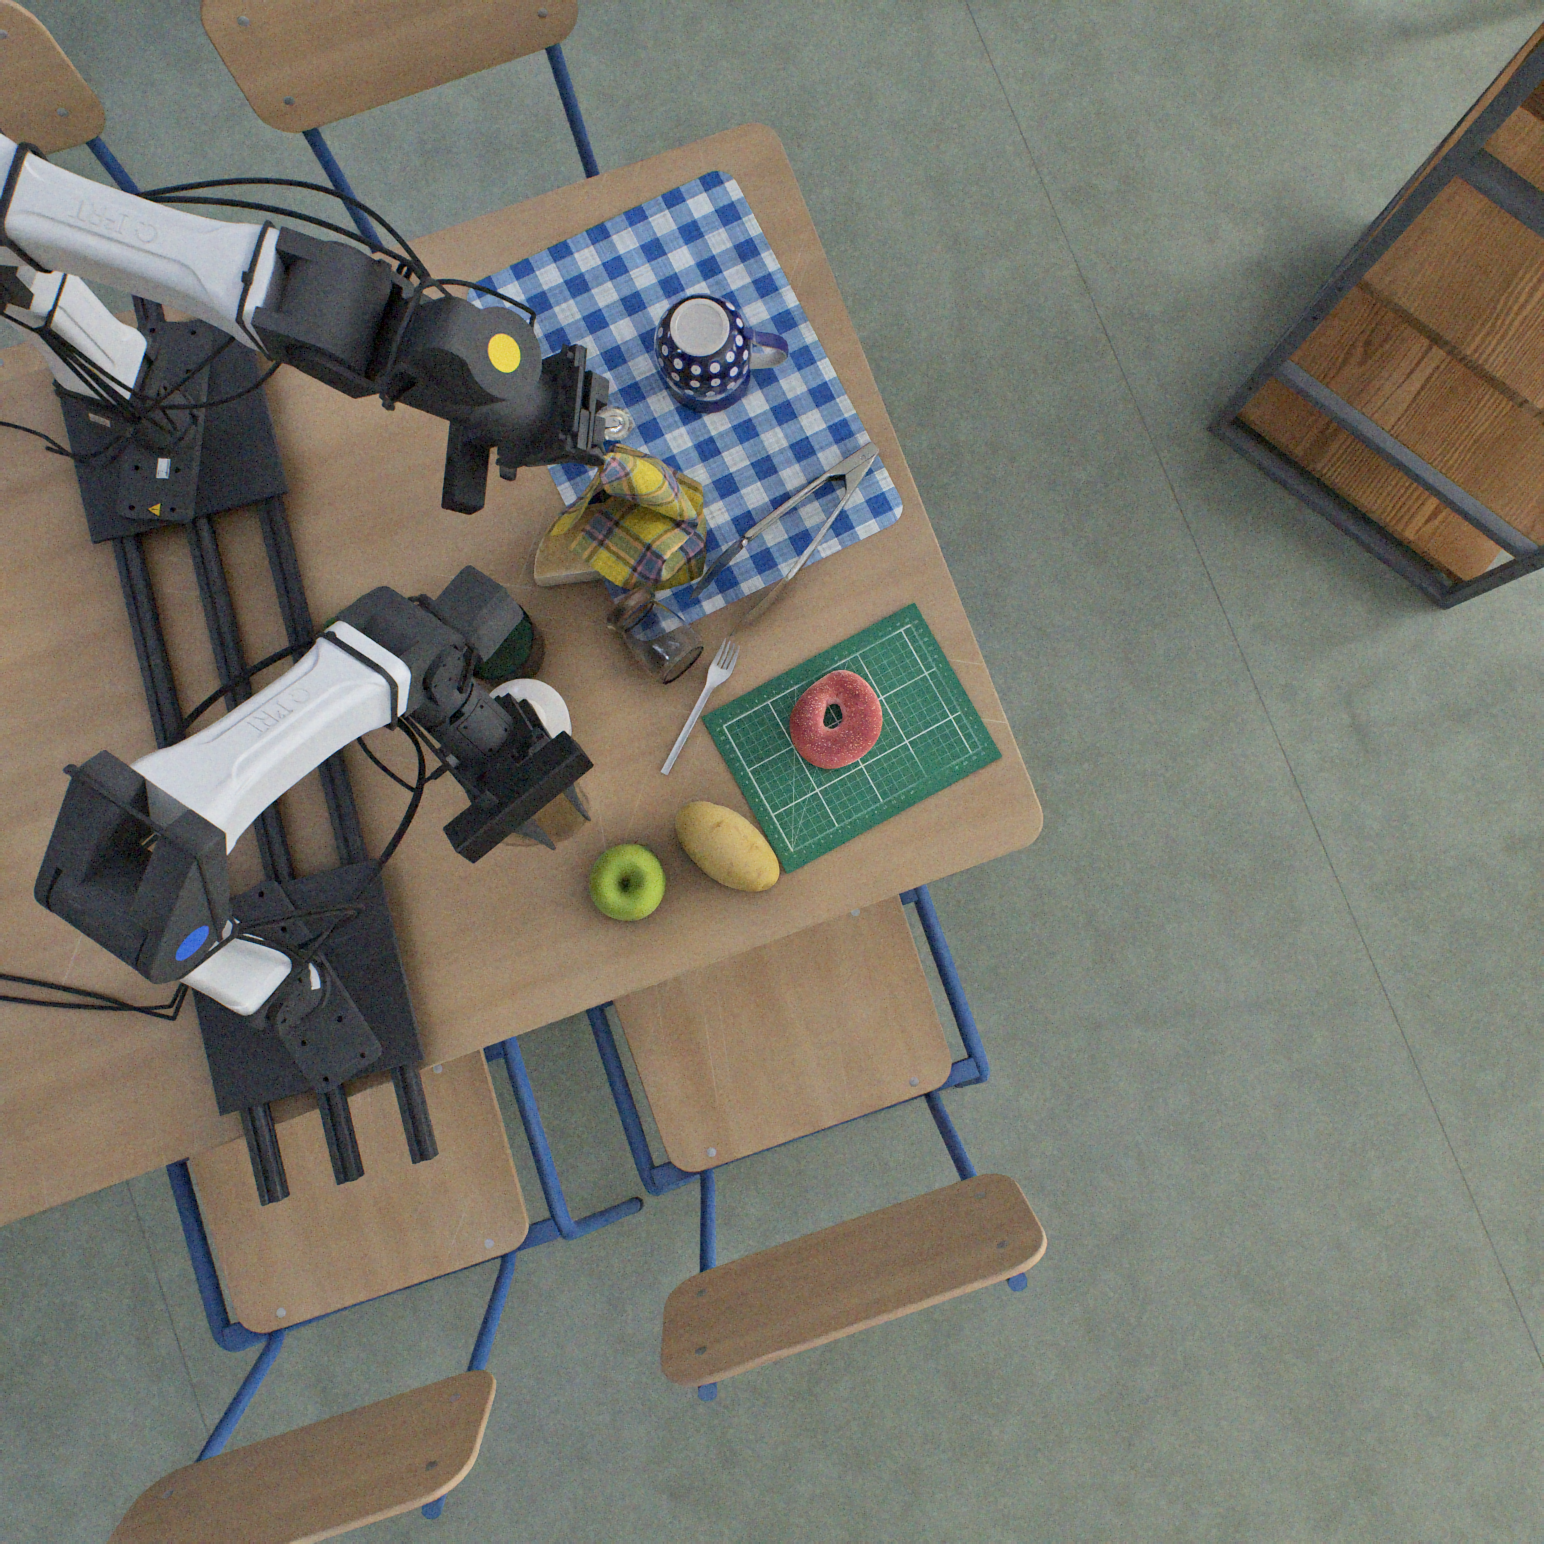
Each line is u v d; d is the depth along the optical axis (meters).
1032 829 1.116
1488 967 1.854
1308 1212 1.821
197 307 0.725
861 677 1.127
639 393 1.155
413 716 0.909
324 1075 1.061
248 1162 1.383
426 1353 1.805
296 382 1.159
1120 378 1.944
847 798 1.117
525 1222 1.376
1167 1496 1.783
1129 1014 1.849
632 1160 1.831
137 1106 1.095
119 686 1.131
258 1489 1.068
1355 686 1.896
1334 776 1.883
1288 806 1.879
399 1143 1.384
